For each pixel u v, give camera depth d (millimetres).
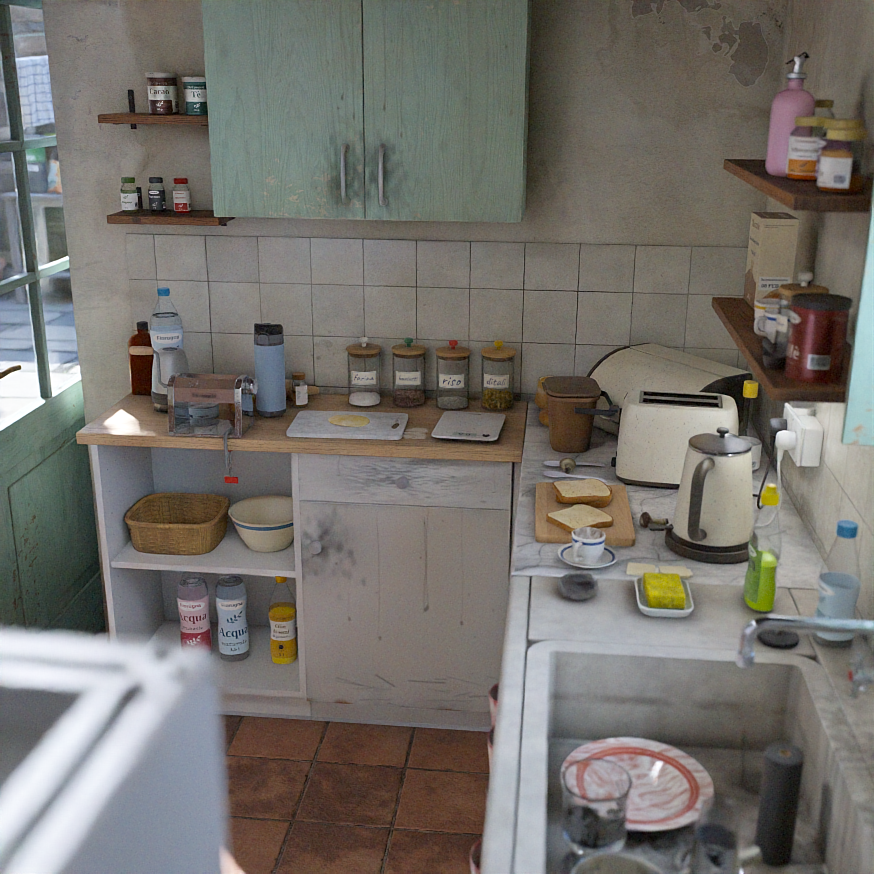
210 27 2627
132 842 467
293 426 2863
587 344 3072
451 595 2911
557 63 2855
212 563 3015
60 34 2961
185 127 3006
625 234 2975
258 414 2997
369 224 3039
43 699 534
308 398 3146
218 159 2726
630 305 3025
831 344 1751
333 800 2808
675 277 2988
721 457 2066
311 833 2686
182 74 2961
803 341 1762
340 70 2628
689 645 1806
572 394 2640
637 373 2843
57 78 2999
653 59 2827
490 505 2817
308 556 2918
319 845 2645
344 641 2989
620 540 2176
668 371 2797
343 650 2998
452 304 3076
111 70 2977
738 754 1806
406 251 3042
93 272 3166
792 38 2657
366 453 2770
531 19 2828
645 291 3008
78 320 3218
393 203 2715
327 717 3146
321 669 3024
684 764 1717
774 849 1543
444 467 2797
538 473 2573
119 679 535
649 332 3043
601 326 3052
